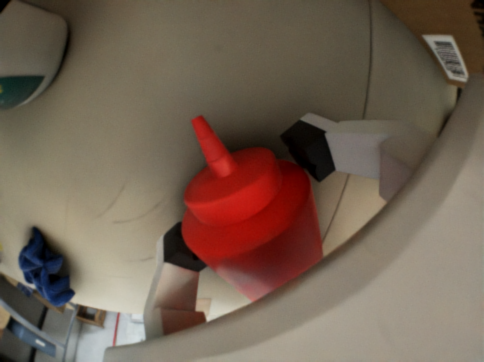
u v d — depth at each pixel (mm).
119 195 81
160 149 75
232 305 172
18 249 68
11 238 59
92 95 51
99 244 93
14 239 62
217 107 72
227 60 61
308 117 53
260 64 64
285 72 68
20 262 52
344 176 110
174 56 54
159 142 74
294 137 51
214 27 51
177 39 50
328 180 108
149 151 74
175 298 54
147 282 123
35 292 472
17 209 55
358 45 62
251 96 72
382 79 75
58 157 58
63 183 66
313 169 54
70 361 491
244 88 70
